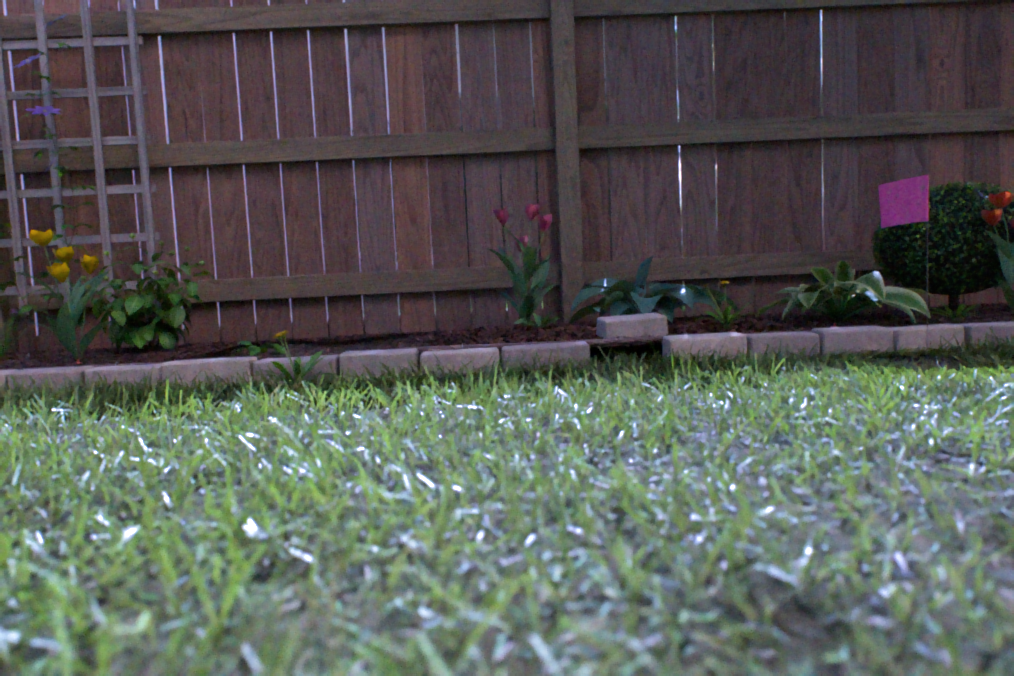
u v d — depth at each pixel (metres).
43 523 0.829
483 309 3.009
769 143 2.983
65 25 2.836
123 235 2.821
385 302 2.995
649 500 0.794
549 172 2.969
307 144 2.897
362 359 2.026
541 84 2.939
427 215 2.971
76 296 2.372
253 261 2.969
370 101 2.926
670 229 3.000
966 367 1.642
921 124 2.953
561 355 1.937
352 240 2.971
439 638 0.478
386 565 0.699
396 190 2.959
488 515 0.791
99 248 2.948
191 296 2.592
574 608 0.591
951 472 0.912
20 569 0.622
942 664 0.485
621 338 2.150
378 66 2.916
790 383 1.510
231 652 0.545
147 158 2.790
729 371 1.624
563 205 2.892
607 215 2.990
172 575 0.596
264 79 2.910
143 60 2.891
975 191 2.511
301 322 2.994
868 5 2.914
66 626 0.601
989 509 0.722
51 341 2.974
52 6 2.866
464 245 2.985
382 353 2.030
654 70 2.946
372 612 0.601
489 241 2.987
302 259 2.973
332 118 2.929
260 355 2.452
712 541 0.721
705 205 2.996
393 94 2.928
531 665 0.508
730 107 2.967
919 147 2.999
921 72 2.974
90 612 0.576
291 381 1.709
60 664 0.494
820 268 2.381
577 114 2.866
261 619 0.597
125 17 2.839
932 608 0.549
